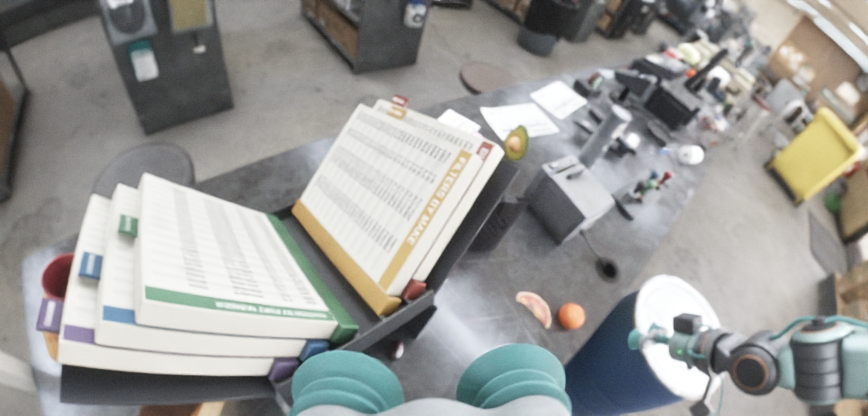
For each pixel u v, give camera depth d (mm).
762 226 3102
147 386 222
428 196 417
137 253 256
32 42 1859
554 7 3350
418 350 547
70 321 178
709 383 356
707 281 2285
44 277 302
